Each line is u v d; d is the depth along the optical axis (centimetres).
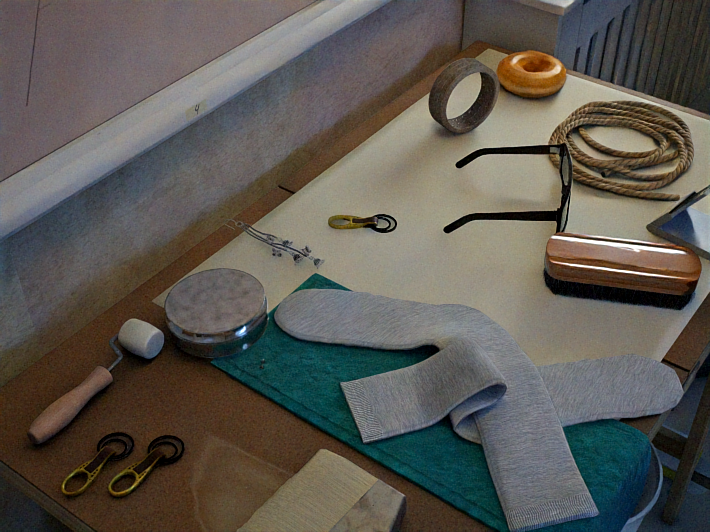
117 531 87.3
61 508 90.0
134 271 117.6
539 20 151.3
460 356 98.8
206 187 122.6
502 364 100.6
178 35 107.9
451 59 152.9
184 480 91.6
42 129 97.5
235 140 123.6
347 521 84.5
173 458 93.3
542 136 136.0
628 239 118.6
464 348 99.4
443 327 104.5
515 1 150.8
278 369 101.8
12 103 93.2
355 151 133.4
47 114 97.2
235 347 102.7
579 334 106.1
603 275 107.8
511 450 92.3
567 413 96.2
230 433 95.9
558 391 98.4
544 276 111.9
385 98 150.0
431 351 103.7
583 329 106.7
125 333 102.2
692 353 104.0
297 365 102.2
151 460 92.3
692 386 199.8
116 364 100.9
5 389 100.4
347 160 131.7
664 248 110.6
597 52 169.4
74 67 97.7
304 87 131.4
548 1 147.7
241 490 90.7
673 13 197.5
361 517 84.8
